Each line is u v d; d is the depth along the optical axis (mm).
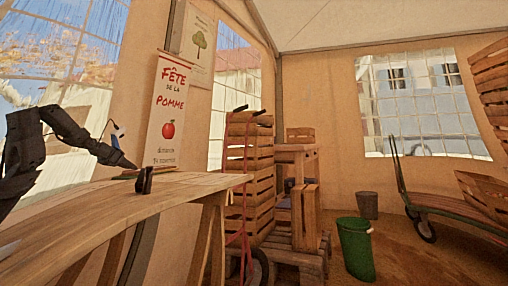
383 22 3622
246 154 1969
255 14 3551
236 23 3119
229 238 1569
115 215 634
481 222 2481
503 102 2049
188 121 2043
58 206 847
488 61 2135
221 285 1003
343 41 4048
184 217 1841
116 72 1464
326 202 3456
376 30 3765
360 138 3608
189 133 2035
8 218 902
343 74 3991
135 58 1619
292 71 4263
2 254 602
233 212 2005
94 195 872
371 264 1920
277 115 4028
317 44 4163
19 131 635
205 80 2304
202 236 944
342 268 1982
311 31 3913
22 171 634
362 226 2127
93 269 1322
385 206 3236
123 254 1424
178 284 1778
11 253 623
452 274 2217
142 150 1565
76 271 1051
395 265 2112
